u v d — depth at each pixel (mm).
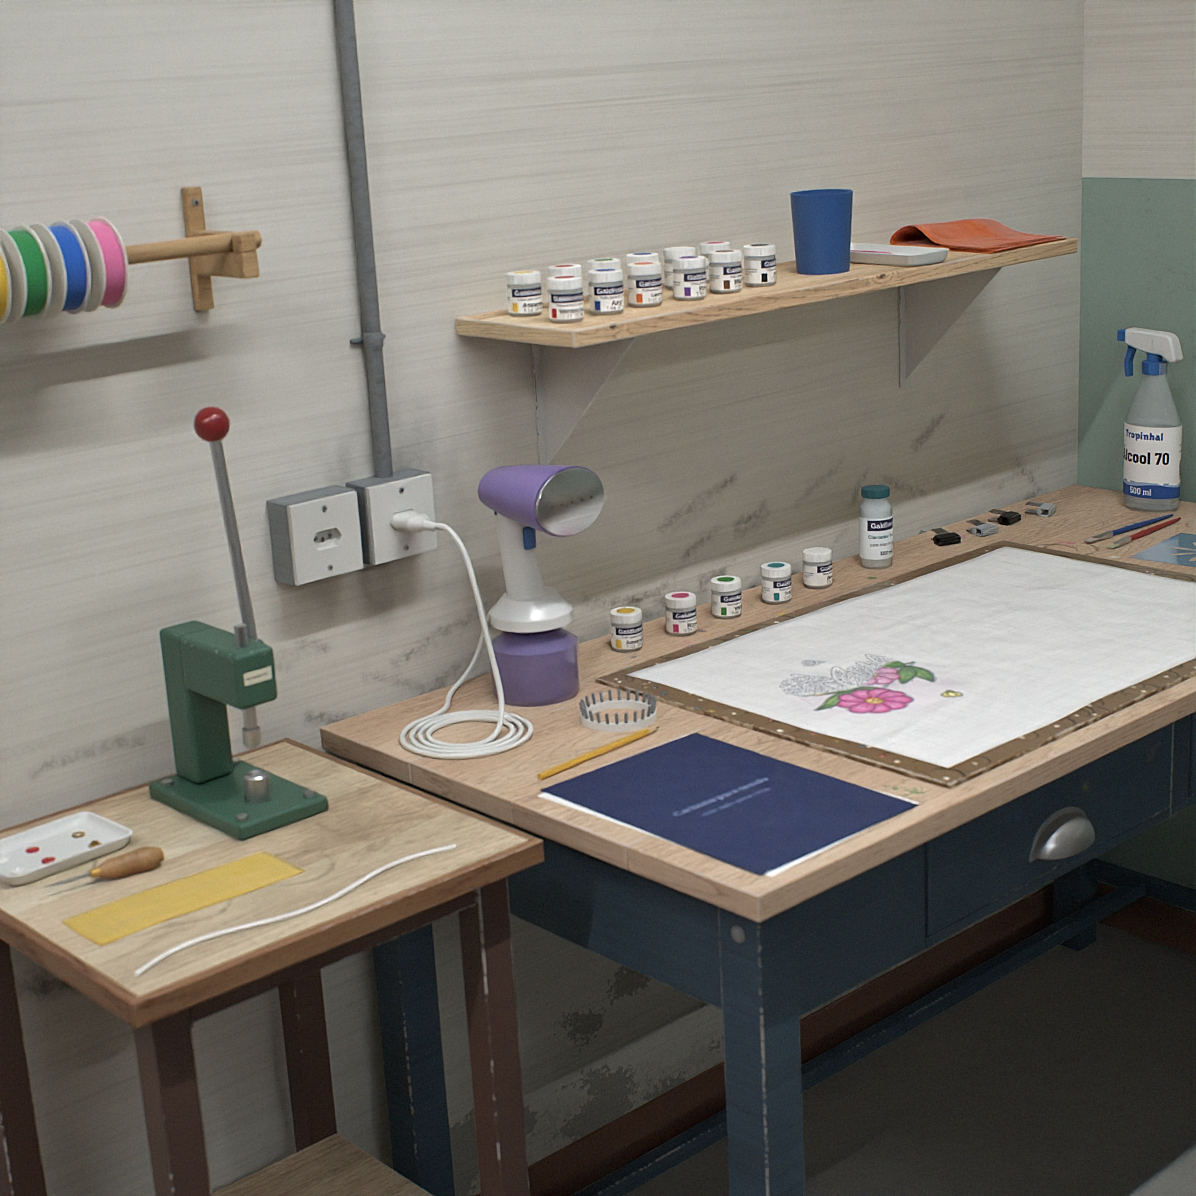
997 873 1912
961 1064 2776
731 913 1696
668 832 1763
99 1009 1993
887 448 2699
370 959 2225
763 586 2450
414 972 2148
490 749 1989
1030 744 1918
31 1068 1951
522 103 2163
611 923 1853
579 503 2053
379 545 2081
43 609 1874
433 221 2108
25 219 1794
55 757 1909
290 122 1966
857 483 2668
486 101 2129
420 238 2100
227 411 1974
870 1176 2518
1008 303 2830
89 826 1843
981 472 2856
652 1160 2312
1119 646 2195
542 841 1767
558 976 2438
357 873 1716
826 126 2504
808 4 2443
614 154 2267
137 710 1963
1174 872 3058
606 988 2501
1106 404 2956
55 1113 1978
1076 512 2817
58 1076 1973
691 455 2439
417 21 2050
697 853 1718
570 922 1902
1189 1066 2738
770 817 1784
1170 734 2091
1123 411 2937
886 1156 2561
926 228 2551
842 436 2630
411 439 2138
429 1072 2188
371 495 2063
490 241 2166
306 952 1605
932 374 2739
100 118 1827
